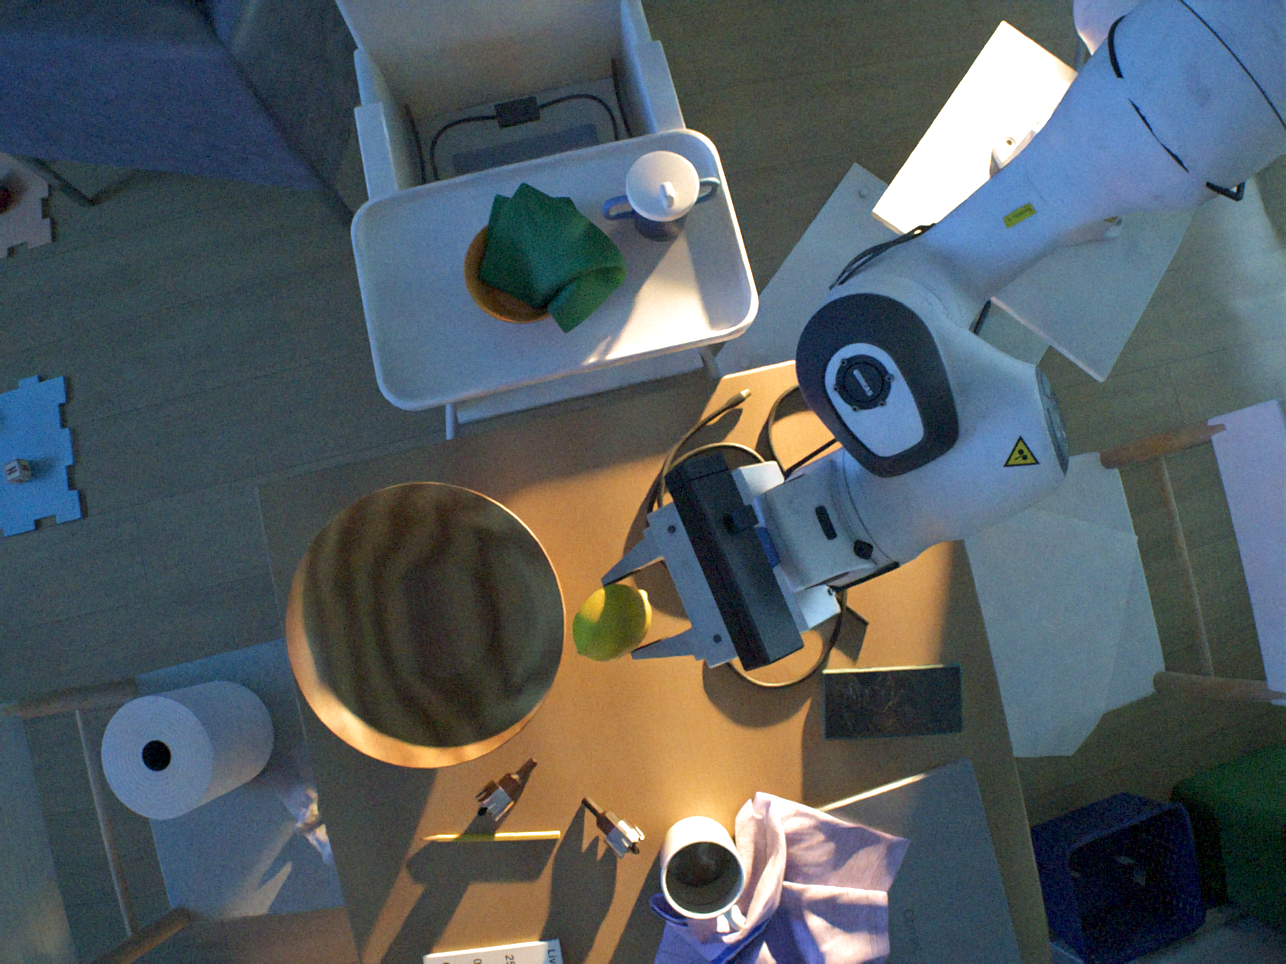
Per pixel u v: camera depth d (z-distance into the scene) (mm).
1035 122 999
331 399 1762
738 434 1006
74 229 1808
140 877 1642
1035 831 1630
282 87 1220
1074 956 1544
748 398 1012
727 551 522
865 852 925
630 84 1193
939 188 1054
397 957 933
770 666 975
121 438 1752
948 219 593
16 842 937
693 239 1022
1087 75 439
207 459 1747
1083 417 1762
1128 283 1041
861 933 905
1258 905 1357
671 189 915
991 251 580
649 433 1006
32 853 956
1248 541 1018
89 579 1716
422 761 883
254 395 1763
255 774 1217
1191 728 1683
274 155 1359
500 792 924
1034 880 944
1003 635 1262
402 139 1188
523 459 1002
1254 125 389
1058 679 1254
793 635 523
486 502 915
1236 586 1719
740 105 1842
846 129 1836
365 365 1771
